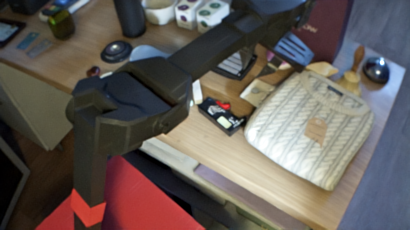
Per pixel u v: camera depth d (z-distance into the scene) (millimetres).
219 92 860
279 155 734
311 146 717
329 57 828
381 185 1691
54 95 1679
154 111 368
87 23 1036
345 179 739
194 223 744
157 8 1015
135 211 770
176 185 1234
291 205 733
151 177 1256
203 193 1205
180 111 380
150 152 1057
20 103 1521
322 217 716
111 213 775
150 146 1065
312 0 419
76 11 1076
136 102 372
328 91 770
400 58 2001
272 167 769
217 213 1180
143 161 1284
